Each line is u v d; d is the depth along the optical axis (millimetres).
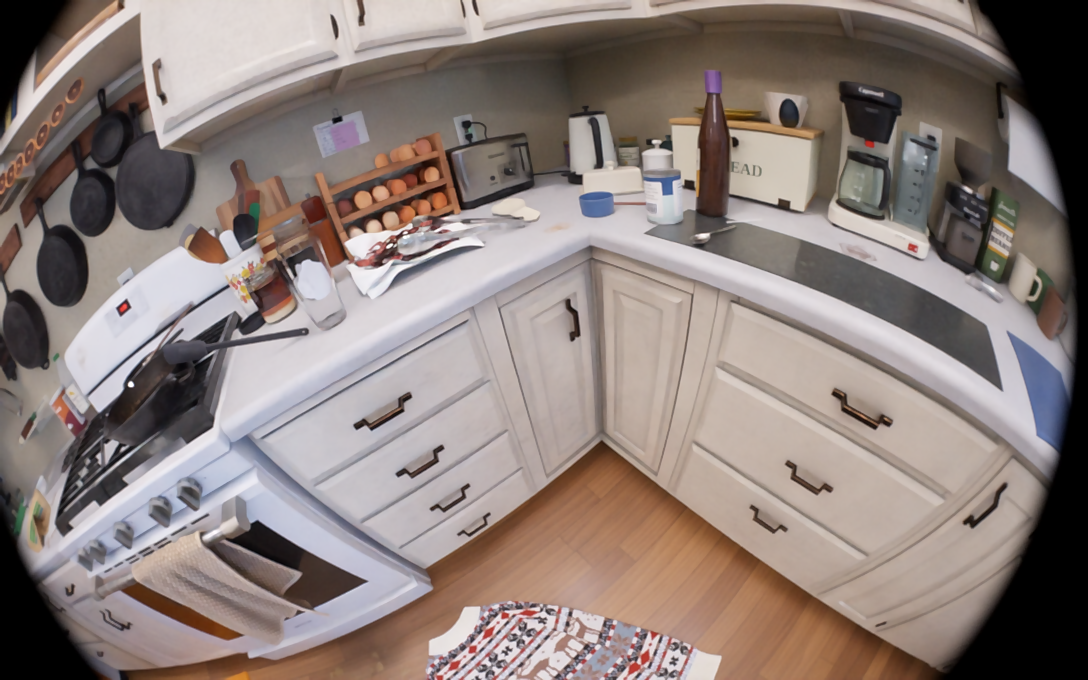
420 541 740
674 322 609
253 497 374
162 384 311
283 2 341
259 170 686
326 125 748
